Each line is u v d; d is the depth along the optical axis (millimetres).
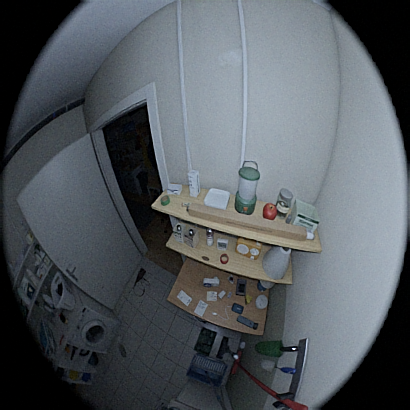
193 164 626
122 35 249
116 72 433
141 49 335
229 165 553
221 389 498
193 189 586
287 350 229
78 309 499
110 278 1272
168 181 752
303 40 121
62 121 500
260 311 709
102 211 1170
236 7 140
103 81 485
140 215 2880
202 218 495
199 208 494
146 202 3264
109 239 1296
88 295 864
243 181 440
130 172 3031
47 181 399
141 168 3205
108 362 541
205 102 438
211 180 635
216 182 630
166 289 1637
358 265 101
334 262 220
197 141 550
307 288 341
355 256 123
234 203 557
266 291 818
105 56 341
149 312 1343
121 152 3352
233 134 470
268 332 521
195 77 387
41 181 323
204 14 193
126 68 412
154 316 1310
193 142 560
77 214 811
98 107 640
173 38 289
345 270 152
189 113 488
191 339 1110
